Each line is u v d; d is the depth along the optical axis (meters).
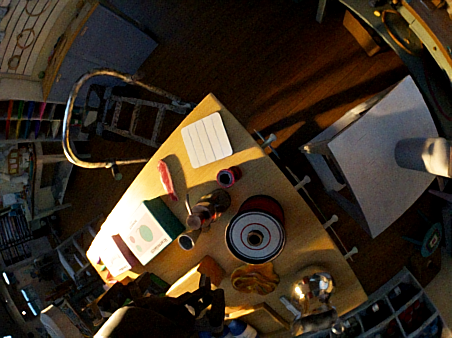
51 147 1.614
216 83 1.253
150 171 0.568
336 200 0.814
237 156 0.475
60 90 0.944
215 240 0.523
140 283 0.186
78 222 2.147
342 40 0.906
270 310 0.479
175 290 0.491
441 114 0.437
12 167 1.102
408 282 0.771
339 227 1.089
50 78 0.800
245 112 1.216
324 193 1.108
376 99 0.575
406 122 0.344
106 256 0.604
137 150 1.545
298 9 0.964
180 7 1.260
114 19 0.827
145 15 1.392
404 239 0.860
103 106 1.325
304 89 1.070
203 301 0.172
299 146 1.131
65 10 0.585
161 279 0.617
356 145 0.418
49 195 2.152
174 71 1.347
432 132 0.298
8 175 0.980
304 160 1.131
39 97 0.861
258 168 0.461
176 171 0.536
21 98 0.664
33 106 0.846
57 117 1.232
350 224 1.059
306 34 0.992
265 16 1.060
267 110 1.168
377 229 0.411
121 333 0.070
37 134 1.068
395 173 0.379
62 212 2.372
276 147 1.180
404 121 0.347
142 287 0.189
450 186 0.638
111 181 1.716
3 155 0.836
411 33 0.408
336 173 0.854
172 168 0.540
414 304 0.476
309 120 1.089
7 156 0.961
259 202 0.403
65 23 0.695
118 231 0.667
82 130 1.199
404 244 0.883
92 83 1.188
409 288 0.703
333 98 1.014
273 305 0.489
